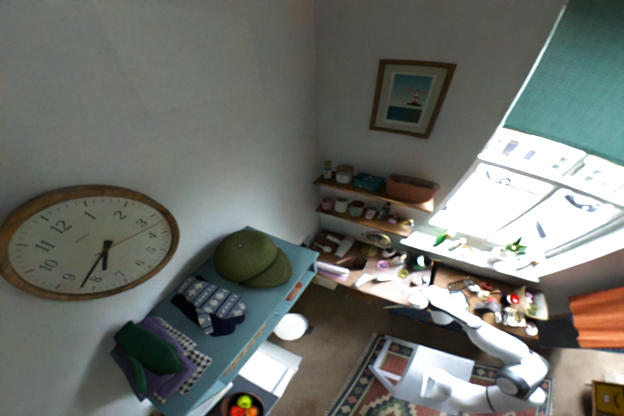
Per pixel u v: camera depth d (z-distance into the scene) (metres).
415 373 0.614
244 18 0.202
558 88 0.231
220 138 0.352
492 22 0.179
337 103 0.567
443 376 0.535
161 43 0.146
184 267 0.408
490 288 0.886
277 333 1.060
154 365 0.190
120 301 0.260
